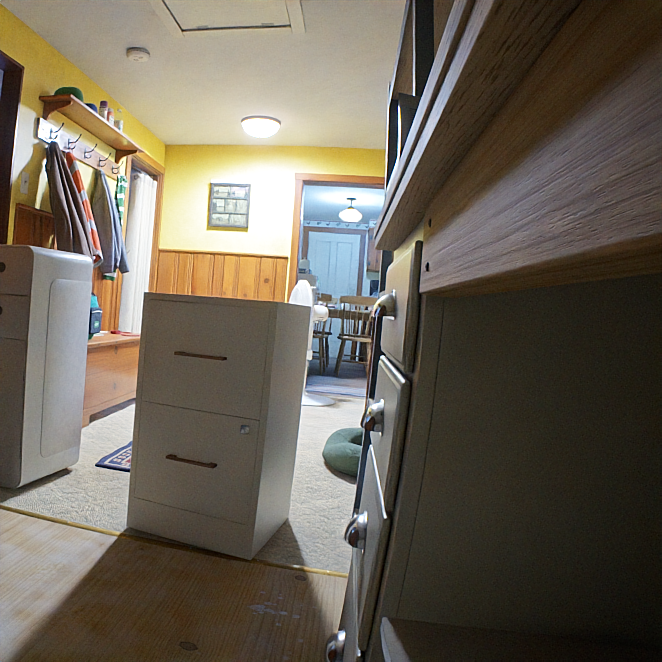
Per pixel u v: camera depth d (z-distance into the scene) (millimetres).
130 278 4629
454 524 523
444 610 527
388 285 831
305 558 1562
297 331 1705
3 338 1922
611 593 475
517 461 503
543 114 185
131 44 2892
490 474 511
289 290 4671
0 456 1947
